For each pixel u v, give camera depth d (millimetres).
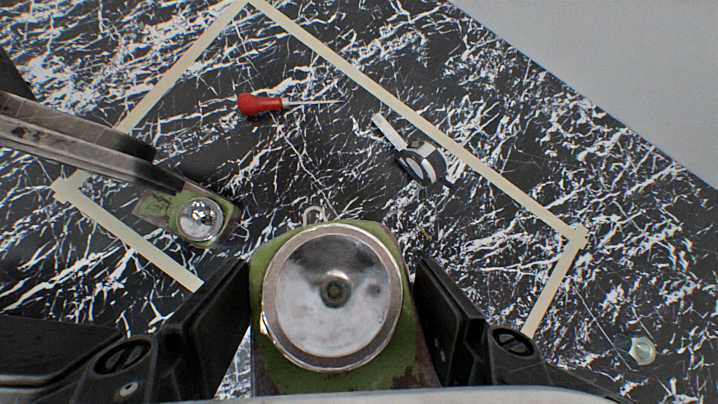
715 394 332
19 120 55
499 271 329
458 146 345
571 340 325
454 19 368
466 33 367
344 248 99
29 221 292
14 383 54
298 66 341
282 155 324
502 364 54
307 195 321
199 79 328
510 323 322
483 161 345
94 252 293
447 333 73
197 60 331
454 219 332
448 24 367
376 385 80
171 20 335
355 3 359
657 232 353
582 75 348
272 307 82
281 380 78
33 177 298
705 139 325
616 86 335
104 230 297
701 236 358
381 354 83
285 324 84
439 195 335
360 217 323
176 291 295
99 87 317
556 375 57
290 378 79
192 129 319
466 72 360
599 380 322
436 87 353
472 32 368
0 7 319
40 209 294
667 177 365
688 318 341
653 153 368
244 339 295
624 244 347
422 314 94
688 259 352
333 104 338
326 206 321
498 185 343
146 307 291
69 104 311
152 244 299
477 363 62
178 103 322
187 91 325
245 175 318
